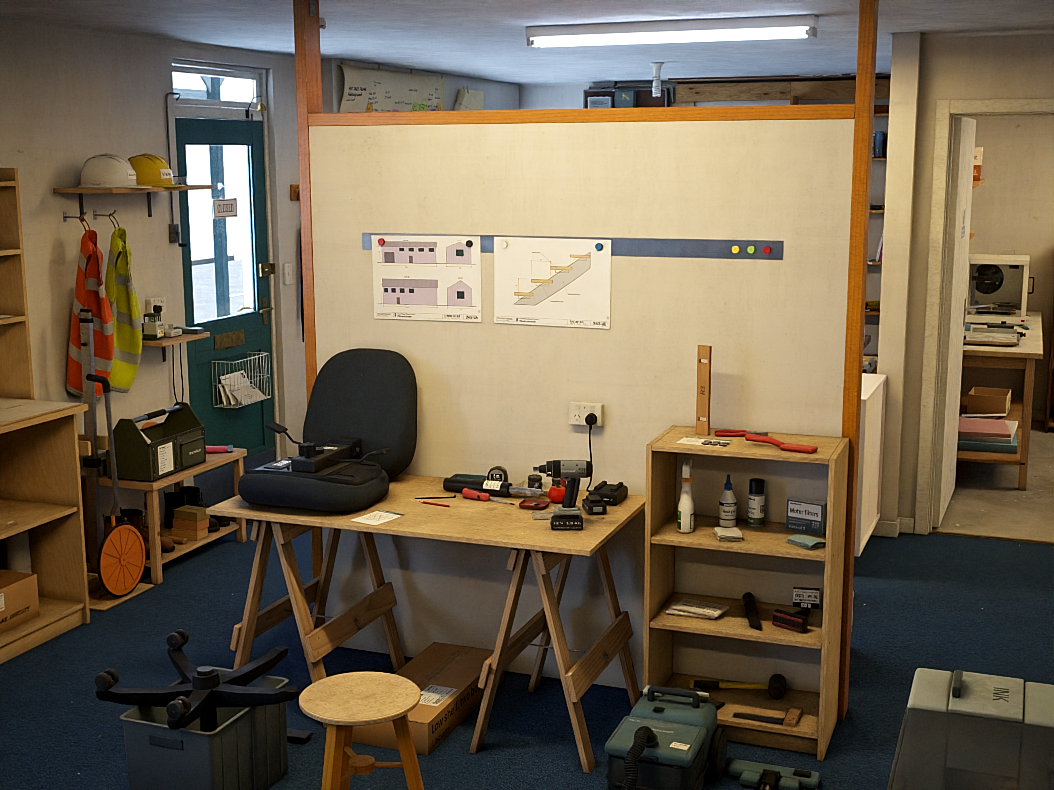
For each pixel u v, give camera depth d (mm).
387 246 4641
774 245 4151
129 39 5977
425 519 4134
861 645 5003
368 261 4683
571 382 4482
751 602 4261
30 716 4396
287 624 5252
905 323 6237
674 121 4201
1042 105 5933
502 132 4417
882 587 5672
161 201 6270
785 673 4385
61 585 5281
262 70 7086
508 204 4454
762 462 4289
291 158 7343
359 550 4904
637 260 4324
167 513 6266
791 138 4078
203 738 3581
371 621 4614
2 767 4029
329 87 7494
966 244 6915
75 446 5134
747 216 4169
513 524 4074
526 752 4117
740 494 4335
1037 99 5936
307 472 4285
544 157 4379
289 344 7446
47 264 5567
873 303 9405
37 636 5028
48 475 5208
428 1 4742
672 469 4341
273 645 5027
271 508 4271
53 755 4109
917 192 6204
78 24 5512
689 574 4448
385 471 4562
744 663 4431
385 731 4140
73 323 5634
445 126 4488
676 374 4343
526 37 5673
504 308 4520
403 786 3898
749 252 4172
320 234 4734
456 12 5109
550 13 5158
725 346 4267
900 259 6188
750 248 4169
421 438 4728
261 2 4753
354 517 4160
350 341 4765
